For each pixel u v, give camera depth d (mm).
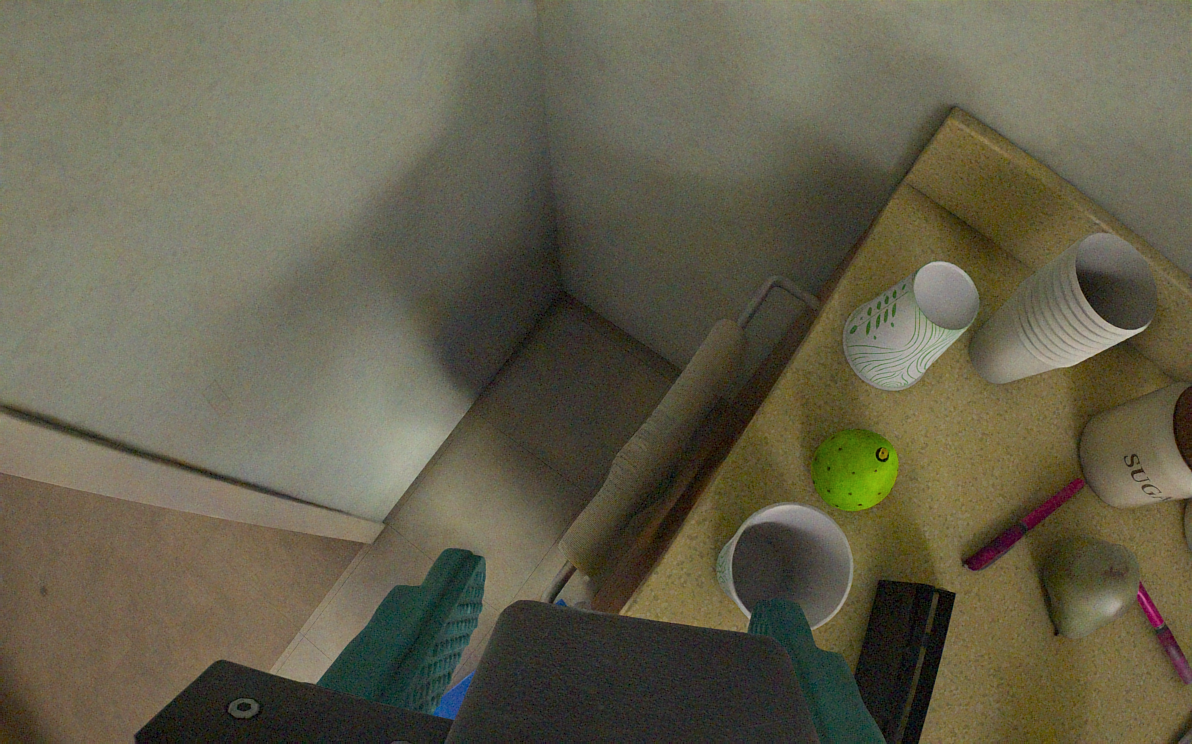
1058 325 411
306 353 779
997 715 456
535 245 1229
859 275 562
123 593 1377
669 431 626
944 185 555
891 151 592
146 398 572
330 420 935
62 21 315
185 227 502
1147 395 448
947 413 526
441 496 1426
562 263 1410
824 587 417
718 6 579
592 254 1270
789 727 53
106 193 416
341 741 73
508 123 865
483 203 948
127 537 1413
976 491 507
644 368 1492
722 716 54
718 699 57
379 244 779
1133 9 333
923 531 500
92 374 496
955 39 449
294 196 599
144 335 528
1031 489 505
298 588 1377
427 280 944
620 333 1517
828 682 120
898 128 563
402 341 991
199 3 389
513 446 1452
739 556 495
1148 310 382
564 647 63
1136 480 443
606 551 612
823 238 777
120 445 573
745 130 707
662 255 1091
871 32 496
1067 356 426
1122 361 533
